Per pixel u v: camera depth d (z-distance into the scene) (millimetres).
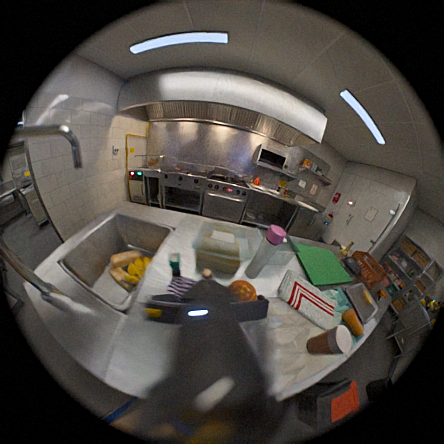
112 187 1401
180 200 2298
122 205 518
